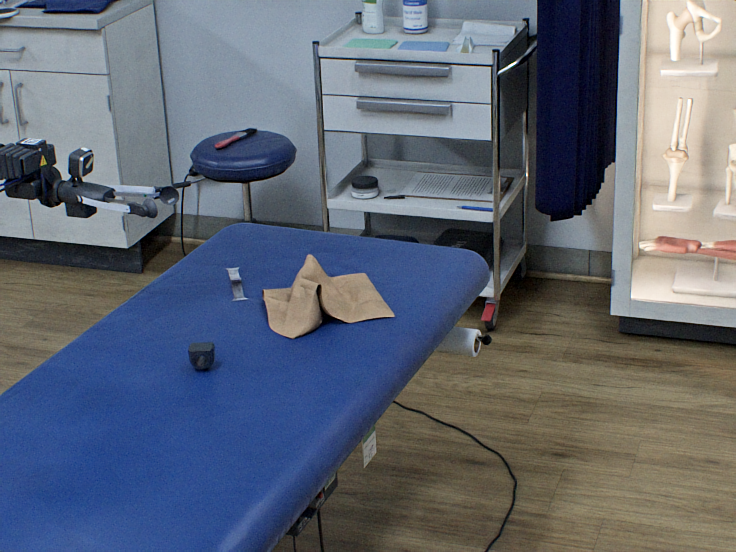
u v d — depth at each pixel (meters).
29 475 2.238
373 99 4.016
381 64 3.949
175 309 2.805
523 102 4.225
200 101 4.725
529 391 3.838
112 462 2.265
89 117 4.445
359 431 2.412
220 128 4.742
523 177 4.326
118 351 2.639
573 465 3.475
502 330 4.197
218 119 4.730
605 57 3.931
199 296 2.858
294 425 2.355
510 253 4.449
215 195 4.854
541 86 3.735
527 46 4.206
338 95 4.068
